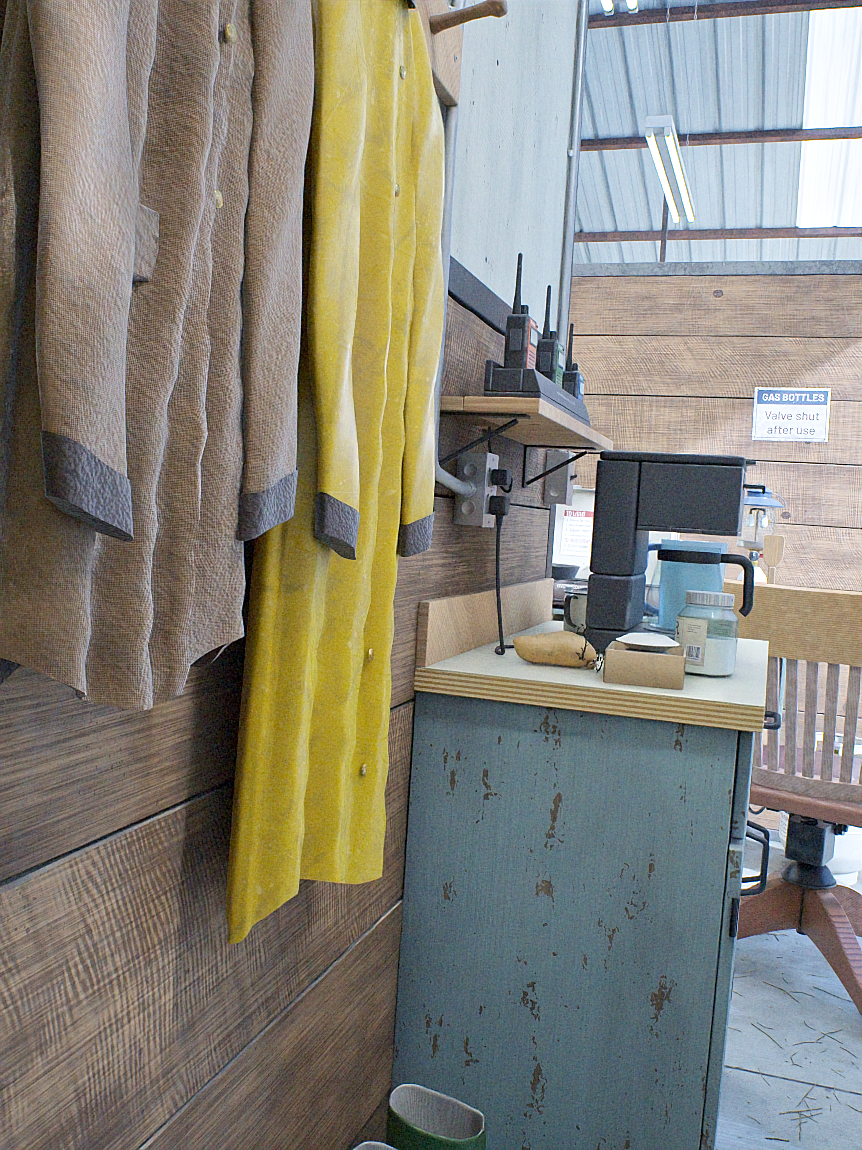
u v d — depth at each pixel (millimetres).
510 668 1410
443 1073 1390
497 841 1354
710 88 6971
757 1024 2246
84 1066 738
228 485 693
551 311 1995
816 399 3536
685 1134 1282
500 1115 1364
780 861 3402
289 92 720
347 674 897
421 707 1385
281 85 709
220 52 648
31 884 669
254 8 684
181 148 605
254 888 836
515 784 1344
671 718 1264
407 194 976
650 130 4113
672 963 1282
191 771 852
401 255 975
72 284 510
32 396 532
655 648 1339
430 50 1195
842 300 3499
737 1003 2344
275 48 694
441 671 1363
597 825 1309
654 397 3723
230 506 697
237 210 682
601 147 7651
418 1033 1401
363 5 859
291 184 716
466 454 1479
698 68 6806
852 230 8129
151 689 615
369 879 998
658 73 6908
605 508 1618
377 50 889
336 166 794
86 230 518
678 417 3697
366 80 846
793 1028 2235
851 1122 1874
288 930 1060
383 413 934
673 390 3700
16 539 532
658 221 8541
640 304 3729
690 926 1273
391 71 903
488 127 1509
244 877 831
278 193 704
